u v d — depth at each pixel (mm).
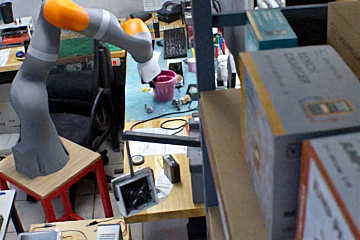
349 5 985
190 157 1922
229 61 2093
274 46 894
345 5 985
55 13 2036
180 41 3200
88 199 3255
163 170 2140
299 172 672
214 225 1256
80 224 2204
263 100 713
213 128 1008
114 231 1942
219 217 1279
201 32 1068
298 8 1068
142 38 2263
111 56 3248
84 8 2119
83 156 2458
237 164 904
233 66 2045
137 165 2180
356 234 481
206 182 1276
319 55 822
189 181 2066
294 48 850
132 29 2284
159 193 1994
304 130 642
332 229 541
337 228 524
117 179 1689
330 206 541
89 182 3405
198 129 2094
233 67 2037
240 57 841
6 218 1952
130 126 2453
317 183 580
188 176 2094
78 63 3280
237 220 783
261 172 757
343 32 946
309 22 1609
